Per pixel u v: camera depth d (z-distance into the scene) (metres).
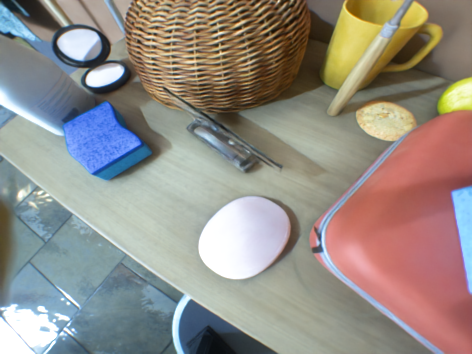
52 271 0.881
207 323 0.601
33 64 0.170
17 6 0.512
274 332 0.145
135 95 0.255
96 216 0.193
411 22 0.170
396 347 0.135
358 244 0.096
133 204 0.195
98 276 0.863
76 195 0.203
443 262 0.087
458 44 0.201
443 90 0.226
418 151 0.116
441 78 0.234
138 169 0.210
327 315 0.147
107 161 0.185
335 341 0.140
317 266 0.162
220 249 0.154
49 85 0.187
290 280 0.160
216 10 0.147
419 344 0.134
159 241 0.179
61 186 0.209
